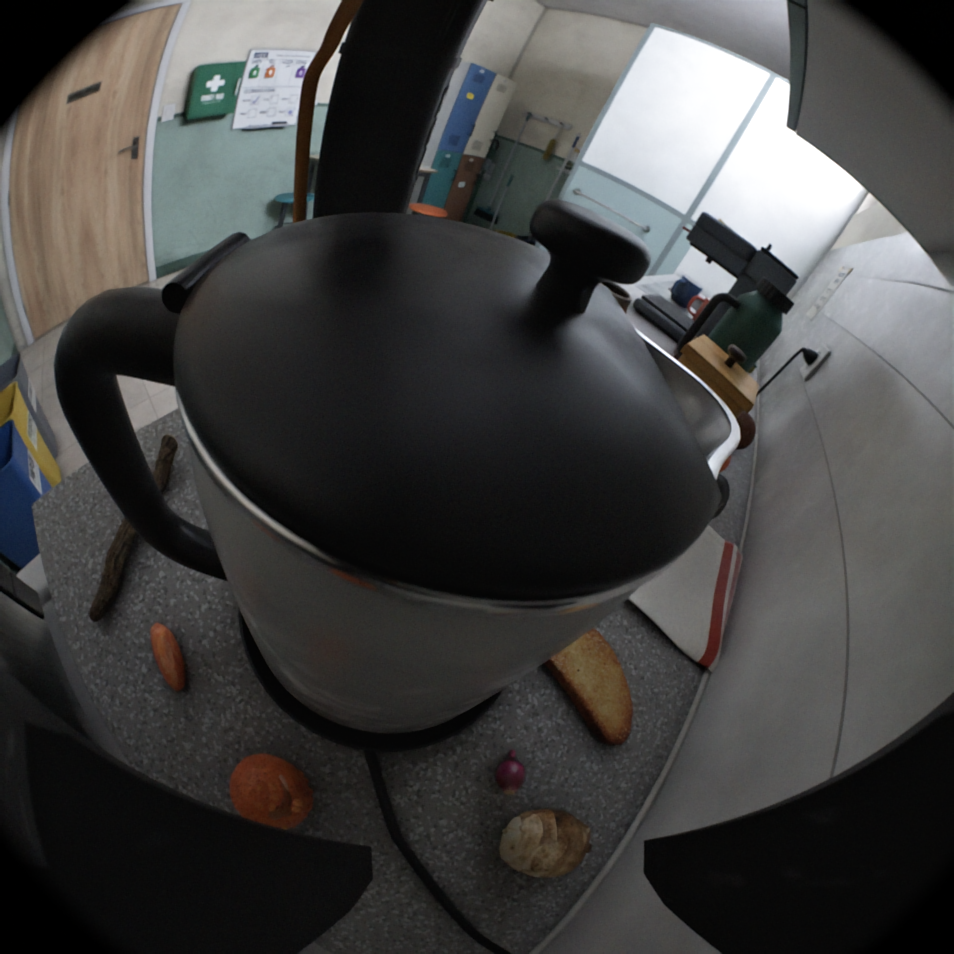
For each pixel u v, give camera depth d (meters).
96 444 0.078
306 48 0.953
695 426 0.105
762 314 0.433
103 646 0.141
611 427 0.051
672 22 0.902
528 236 2.983
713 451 0.086
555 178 2.620
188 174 1.221
